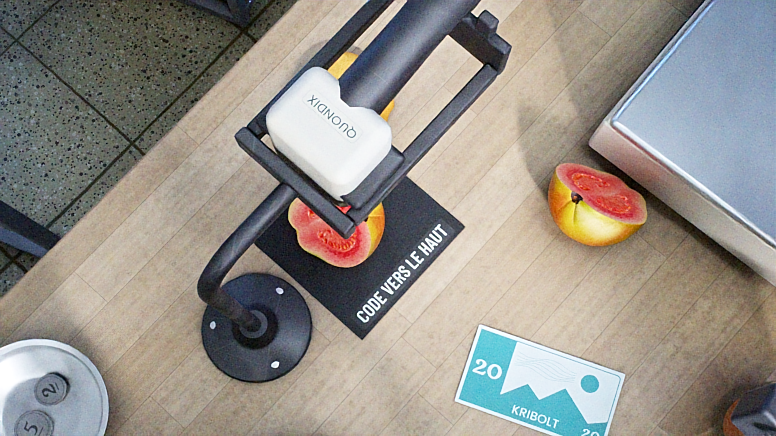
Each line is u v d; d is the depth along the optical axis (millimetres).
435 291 874
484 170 895
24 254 1823
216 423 853
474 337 865
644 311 868
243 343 847
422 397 855
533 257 879
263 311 845
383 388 857
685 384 856
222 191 893
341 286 874
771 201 785
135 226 888
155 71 1890
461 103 619
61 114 1875
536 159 896
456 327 867
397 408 854
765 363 859
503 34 920
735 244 840
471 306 871
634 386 856
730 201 785
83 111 1876
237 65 917
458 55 917
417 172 895
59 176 1851
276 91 912
